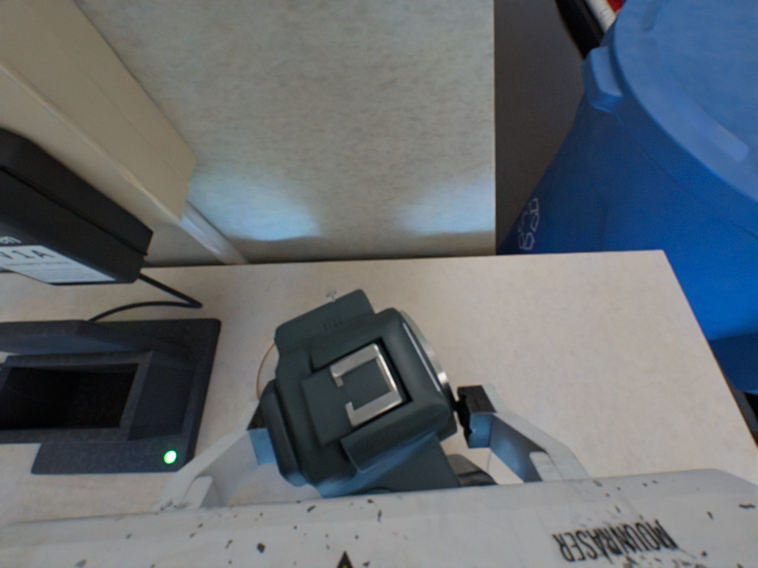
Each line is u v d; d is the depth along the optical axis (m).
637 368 0.186
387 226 0.227
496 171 1.439
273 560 0.061
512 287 0.211
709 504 0.067
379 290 0.213
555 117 1.580
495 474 0.165
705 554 0.058
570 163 0.582
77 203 0.109
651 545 0.060
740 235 0.351
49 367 0.155
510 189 1.390
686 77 0.394
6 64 0.078
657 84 0.389
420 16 0.104
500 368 0.188
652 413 0.175
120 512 0.163
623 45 0.428
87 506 0.165
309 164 0.167
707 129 0.349
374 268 0.221
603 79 0.418
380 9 0.102
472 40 0.112
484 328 0.199
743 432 0.169
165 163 0.135
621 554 0.059
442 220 0.221
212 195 0.189
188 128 0.144
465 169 0.173
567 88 1.673
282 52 0.114
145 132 0.124
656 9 0.450
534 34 1.900
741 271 0.376
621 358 0.188
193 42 0.110
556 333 0.196
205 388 0.182
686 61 0.408
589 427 0.173
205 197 0.191
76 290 0.221
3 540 0.067
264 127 0.144
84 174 0.112
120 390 0.179
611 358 0.188
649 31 0.439
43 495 0.168
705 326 0.481
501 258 0.221
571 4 1.807
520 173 1.429
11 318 0.214
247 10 0.102
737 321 0.439
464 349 0.194
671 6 0.465
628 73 0.402
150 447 0.166
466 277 0.215
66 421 0.173
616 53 0.423
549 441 0.092
